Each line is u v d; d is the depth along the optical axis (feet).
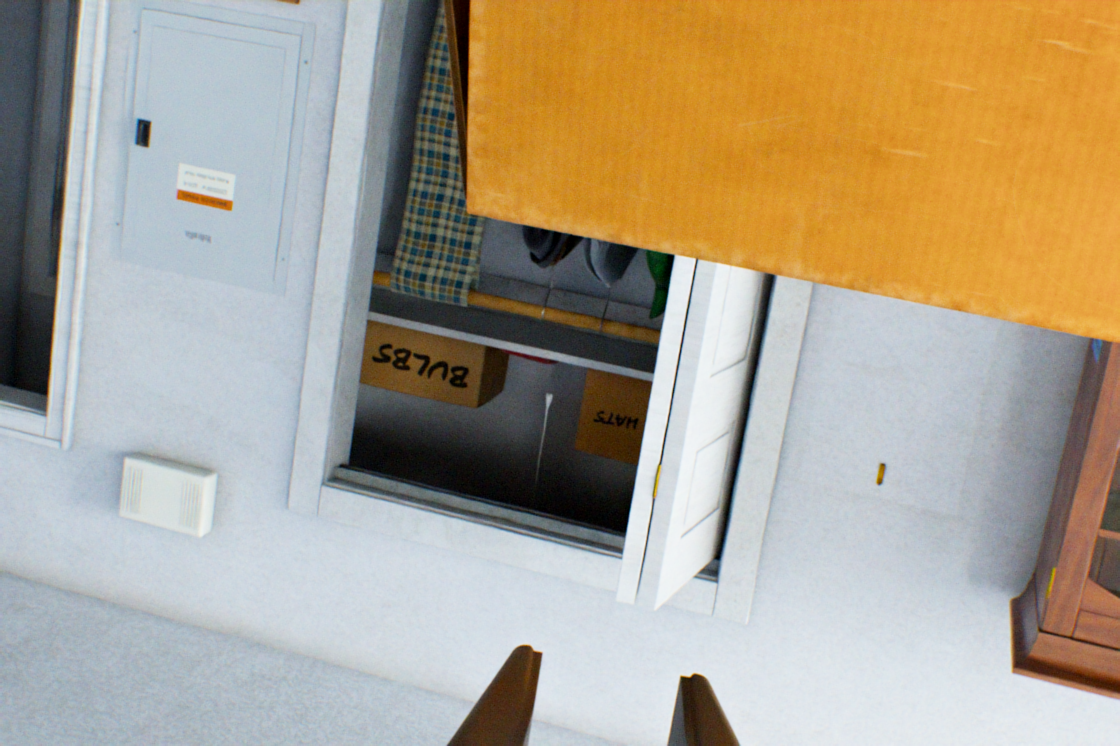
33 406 11.071
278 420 10.493
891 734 9.718
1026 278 2.870
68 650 10.249
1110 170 2.718
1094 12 2.595
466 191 3.226
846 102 2.808
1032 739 9.479
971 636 9.466
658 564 8.741
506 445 12.651
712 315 8.485
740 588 9.759
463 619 10.386
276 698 10.056
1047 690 9.399
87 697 9.652
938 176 2.823
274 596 10.751
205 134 10.224
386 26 9.821
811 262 2.993
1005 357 9.109
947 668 9.543
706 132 2.924
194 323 10.534
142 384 10.731
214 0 10.064
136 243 10.518
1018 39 2.656
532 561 10.116
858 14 2.721
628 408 11.380
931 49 2.711
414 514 10.286
